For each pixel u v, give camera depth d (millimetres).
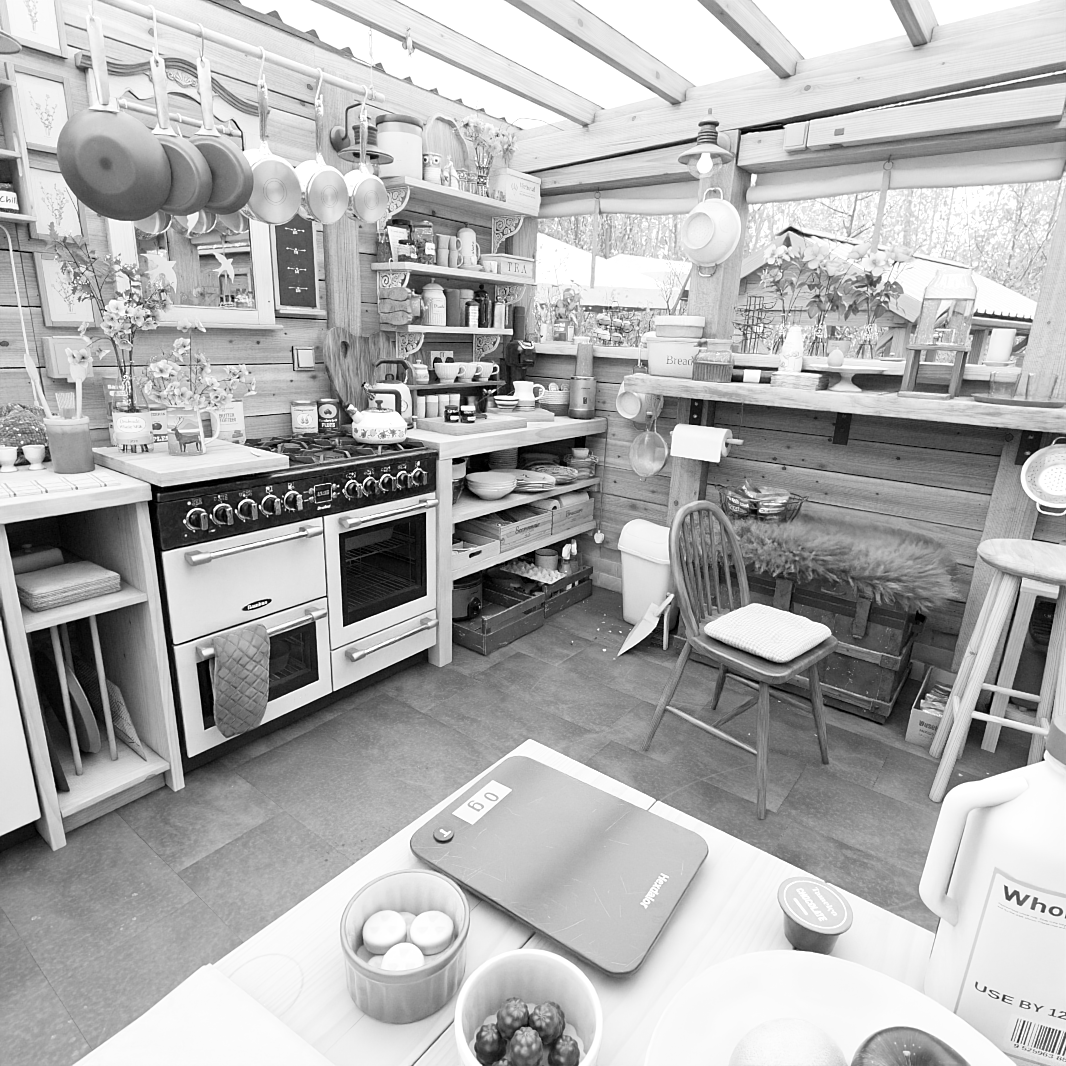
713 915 542
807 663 1946
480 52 2457
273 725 2248
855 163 2609
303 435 2577
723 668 2391
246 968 483
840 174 2643
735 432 3004
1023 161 2258
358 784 2028
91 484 1643
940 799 2039
